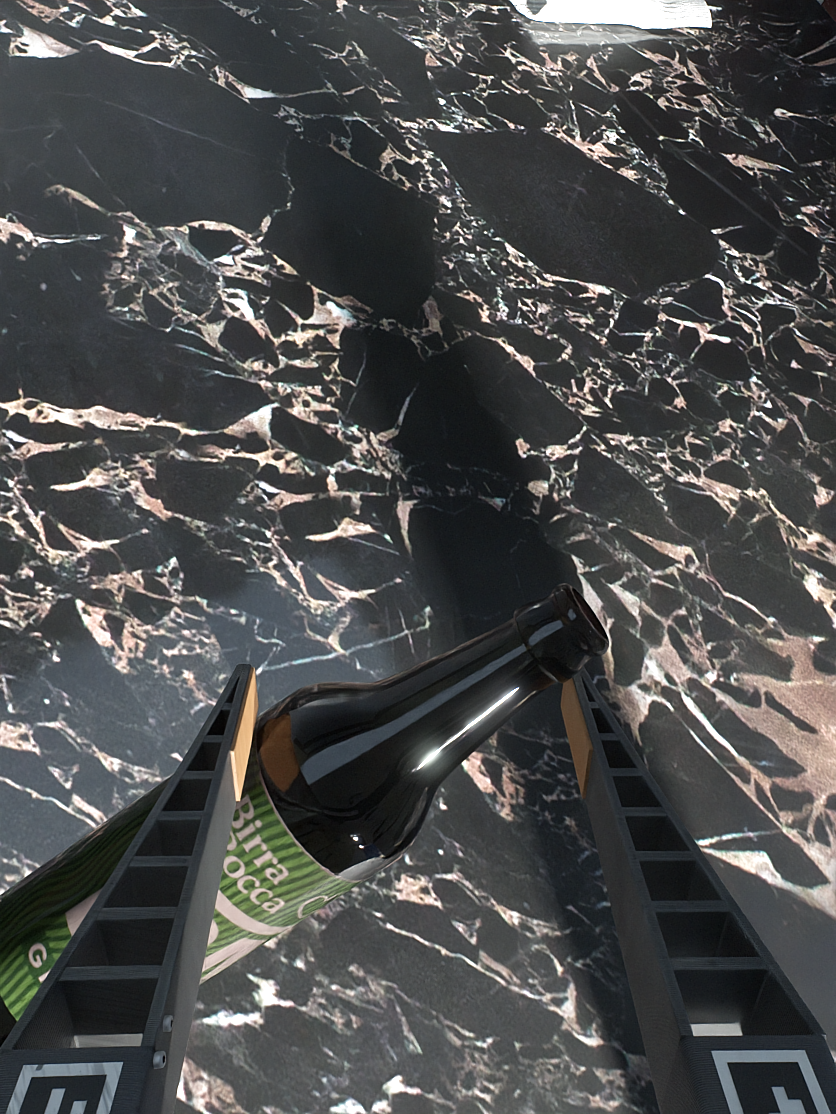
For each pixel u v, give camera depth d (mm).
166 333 564
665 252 638
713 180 667
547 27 700
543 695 513
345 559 526
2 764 463
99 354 553
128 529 516
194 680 491
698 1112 148
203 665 494
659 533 559
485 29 691
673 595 545
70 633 491
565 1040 452
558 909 473
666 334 613
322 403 560
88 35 639
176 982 168
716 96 697
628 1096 447
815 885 495
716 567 555
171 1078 165
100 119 615
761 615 548
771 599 552
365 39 672
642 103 685
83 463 526
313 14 674
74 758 469
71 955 168
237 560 518
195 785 212
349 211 615
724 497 574
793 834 503
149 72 634
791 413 603
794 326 629
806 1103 147
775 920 485
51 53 629
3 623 488
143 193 598
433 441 561
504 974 459
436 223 621
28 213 581
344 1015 443
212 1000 438
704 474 578
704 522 565
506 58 683
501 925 467
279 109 638
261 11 668
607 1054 452
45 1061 150
